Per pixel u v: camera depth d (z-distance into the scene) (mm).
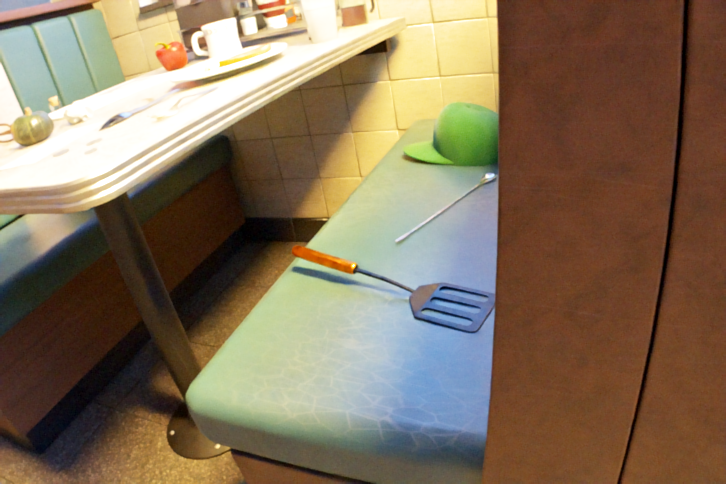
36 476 1083
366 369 596
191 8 1219
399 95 1495
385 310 690
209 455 1081
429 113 1492
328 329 675
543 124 278
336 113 1599
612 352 339
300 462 578
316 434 540
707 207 264
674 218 276
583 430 387
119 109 844
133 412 1249
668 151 258
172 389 1310
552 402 383
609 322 328
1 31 1320
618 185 279
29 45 1395
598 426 379
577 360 354
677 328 310
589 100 261
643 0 224
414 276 749
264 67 893
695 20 219
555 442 405
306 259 786
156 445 1136
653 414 354
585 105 263
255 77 805
